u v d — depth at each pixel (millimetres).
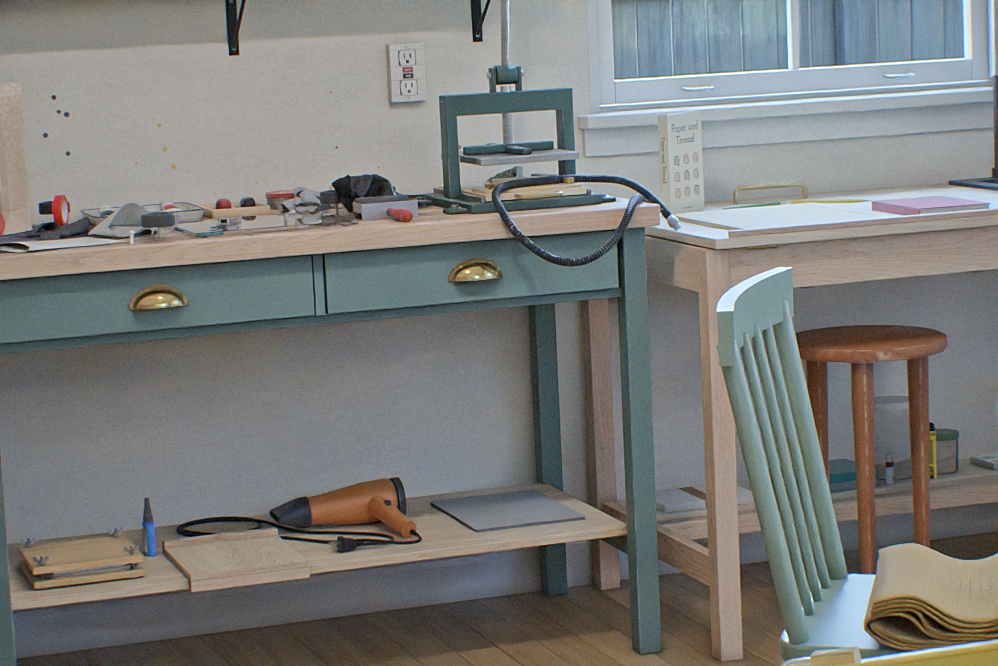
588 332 5162
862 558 4801
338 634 4978
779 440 3260
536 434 5182
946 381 5520
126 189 4886
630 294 4626
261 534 4743
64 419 4899
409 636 4937
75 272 4261
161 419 4962
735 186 5302
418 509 4983
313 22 4967
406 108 5049
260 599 5062
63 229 4527
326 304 4449
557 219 4531
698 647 4753
